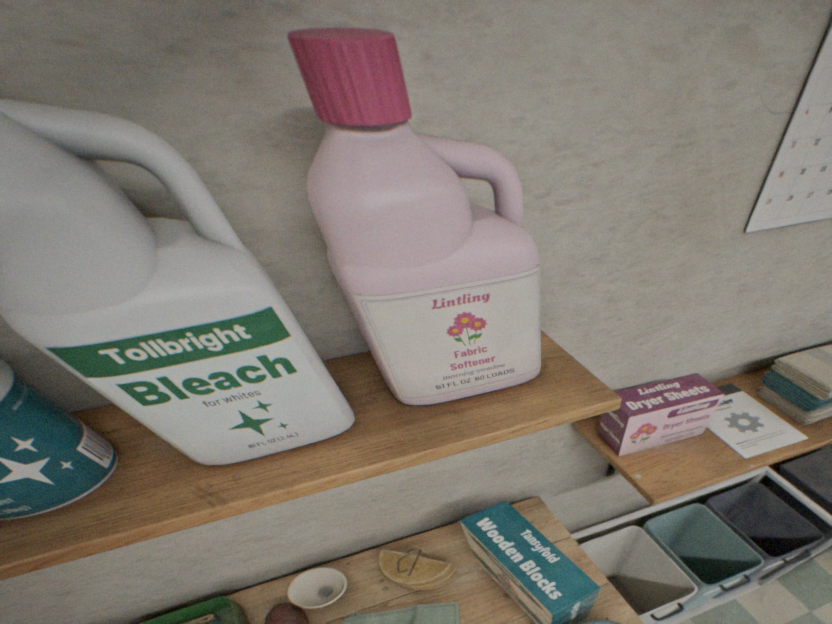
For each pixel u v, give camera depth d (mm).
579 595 579
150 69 259
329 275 398
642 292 567
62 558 328
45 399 320
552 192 413
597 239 475
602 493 1098
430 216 280
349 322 445
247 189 324
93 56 248
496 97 335
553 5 304
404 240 286
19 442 297
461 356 385
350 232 276
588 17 316
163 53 256
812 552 1371
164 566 664
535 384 451
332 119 238
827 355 740
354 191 258
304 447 389
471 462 749
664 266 544
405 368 377
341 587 770
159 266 246
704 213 500
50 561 326
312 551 794
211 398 311
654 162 427
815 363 726
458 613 763
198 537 637
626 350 655
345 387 441
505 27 304
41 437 309
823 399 706
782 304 710
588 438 743
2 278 217
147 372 278
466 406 427
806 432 755
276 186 329
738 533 1284
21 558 316
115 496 352
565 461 878
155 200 309
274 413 344
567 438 805
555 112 358
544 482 921
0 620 623
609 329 602
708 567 1489
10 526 332
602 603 781
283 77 283
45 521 336
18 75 243
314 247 374
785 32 374
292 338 306
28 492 319
